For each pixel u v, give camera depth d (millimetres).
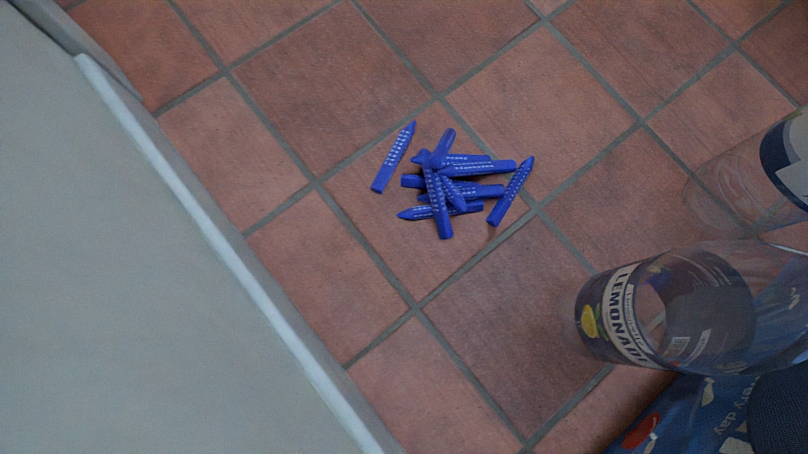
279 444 193
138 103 427
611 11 514
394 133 462
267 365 256
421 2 500
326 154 452
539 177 462
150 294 183
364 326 416
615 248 450
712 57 509
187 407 148
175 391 148
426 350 414
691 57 507
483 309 426
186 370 165
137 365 139
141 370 139
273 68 470
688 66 504
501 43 495
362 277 426
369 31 488
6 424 85
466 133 468
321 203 440
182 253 261
